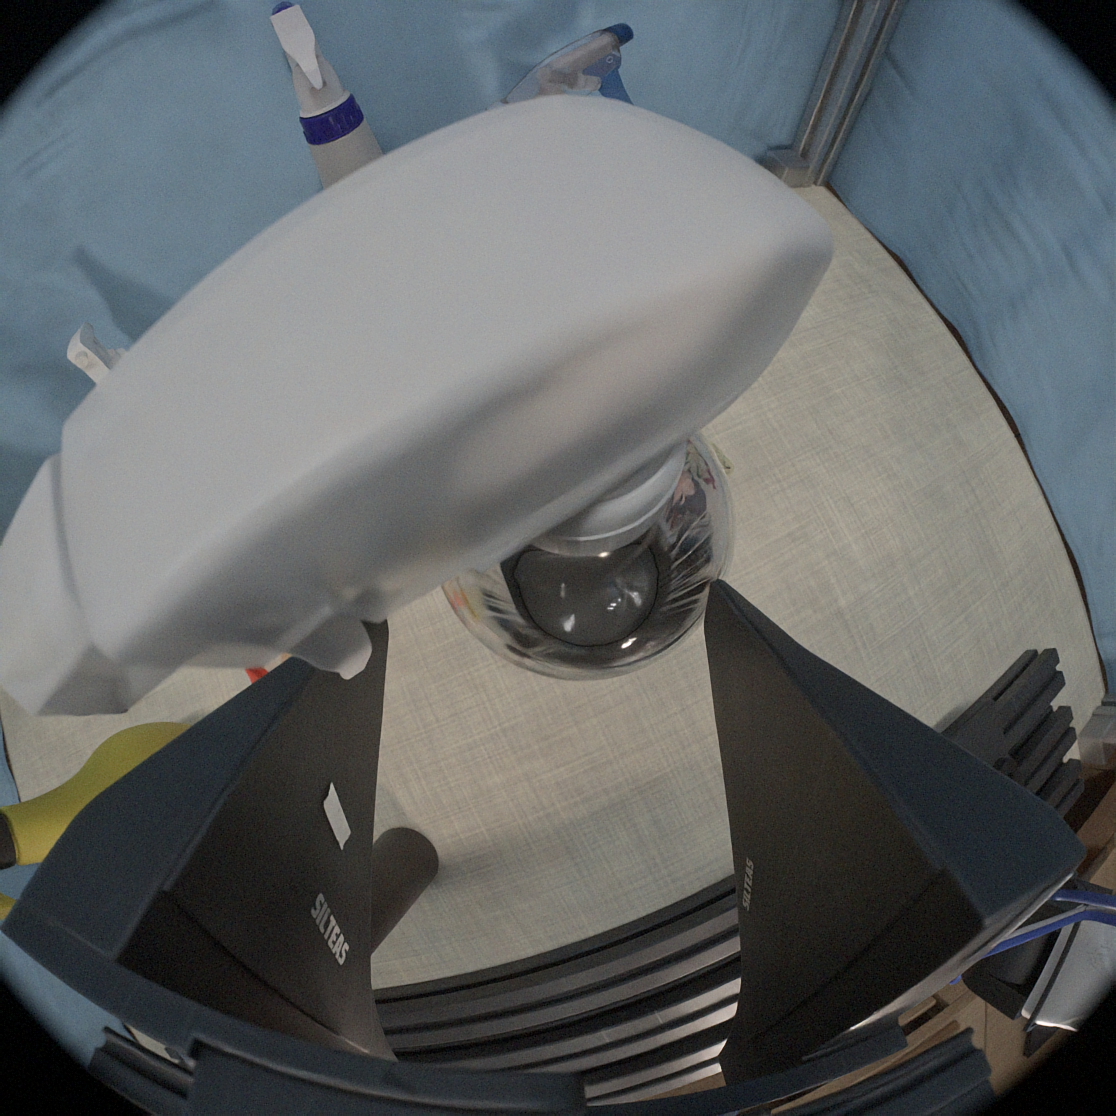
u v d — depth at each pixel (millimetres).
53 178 129
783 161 385
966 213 280
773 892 59
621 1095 200
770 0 210
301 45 114
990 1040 211
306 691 60
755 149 403
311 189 276
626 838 290
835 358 365
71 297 219
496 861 288
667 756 302
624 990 228
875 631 314
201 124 175
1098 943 62
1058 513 320
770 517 336
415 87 237
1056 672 261
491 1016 228
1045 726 257
